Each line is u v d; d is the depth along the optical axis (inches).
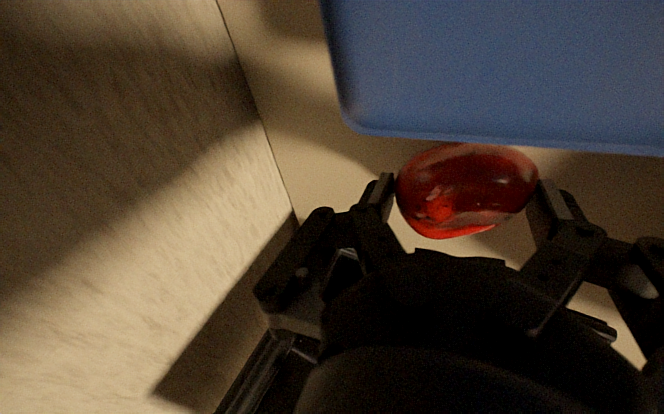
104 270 6.51
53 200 5.44
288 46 6.78
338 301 3.64
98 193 6.06
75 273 6.03
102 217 6.23
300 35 6.44
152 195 7.09
